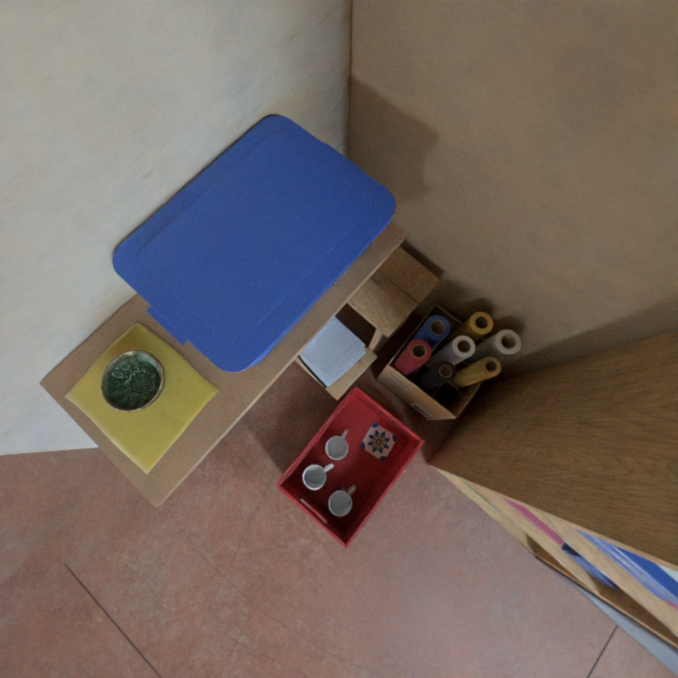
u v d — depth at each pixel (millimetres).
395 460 1274
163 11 374
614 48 398
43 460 1305
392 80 630
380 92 669
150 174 489
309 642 1159
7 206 380
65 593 1195
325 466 1283
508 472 739
